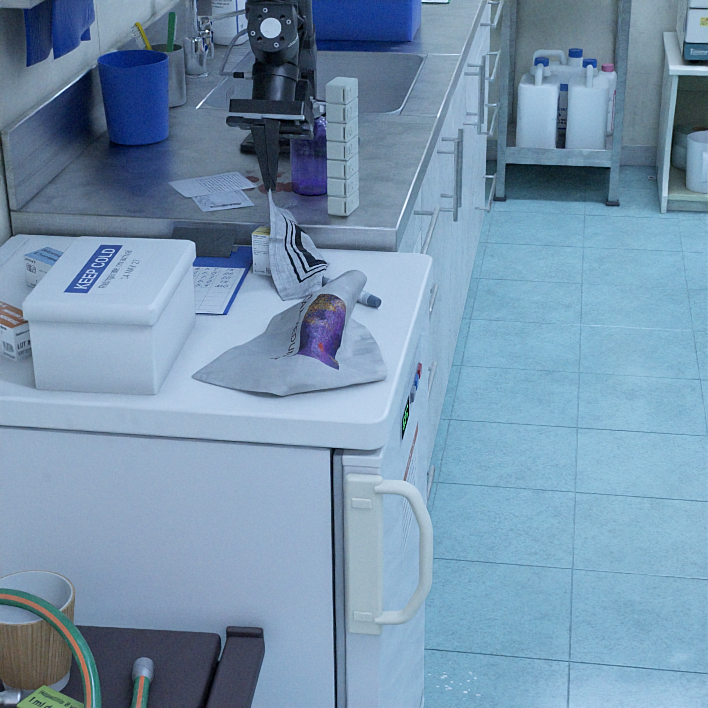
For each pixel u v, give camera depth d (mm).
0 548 1699
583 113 4649
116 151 2340
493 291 4071
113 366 1594
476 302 4001
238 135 2416
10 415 1613
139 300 1569
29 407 1605
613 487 3080
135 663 1588
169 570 1674
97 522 1661
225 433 1579
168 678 1595
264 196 2129
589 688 2469
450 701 2441
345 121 1985
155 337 1583
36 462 1639
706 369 3601
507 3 4499
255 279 1913
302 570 1645
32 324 1584
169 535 1653
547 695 2453
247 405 1581
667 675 2499
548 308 3958
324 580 1646
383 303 1836
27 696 1560
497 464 3175
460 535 2914
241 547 1645
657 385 3522
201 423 1579
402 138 2391
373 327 1768
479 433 3306
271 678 1718
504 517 2974
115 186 2177
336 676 1730
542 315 3915
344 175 2020
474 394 3486
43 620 1509
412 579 2012
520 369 3610
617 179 4683
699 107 4956
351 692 1708
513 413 3394
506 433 3305
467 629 2625
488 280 4146
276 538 1632
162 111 2366
